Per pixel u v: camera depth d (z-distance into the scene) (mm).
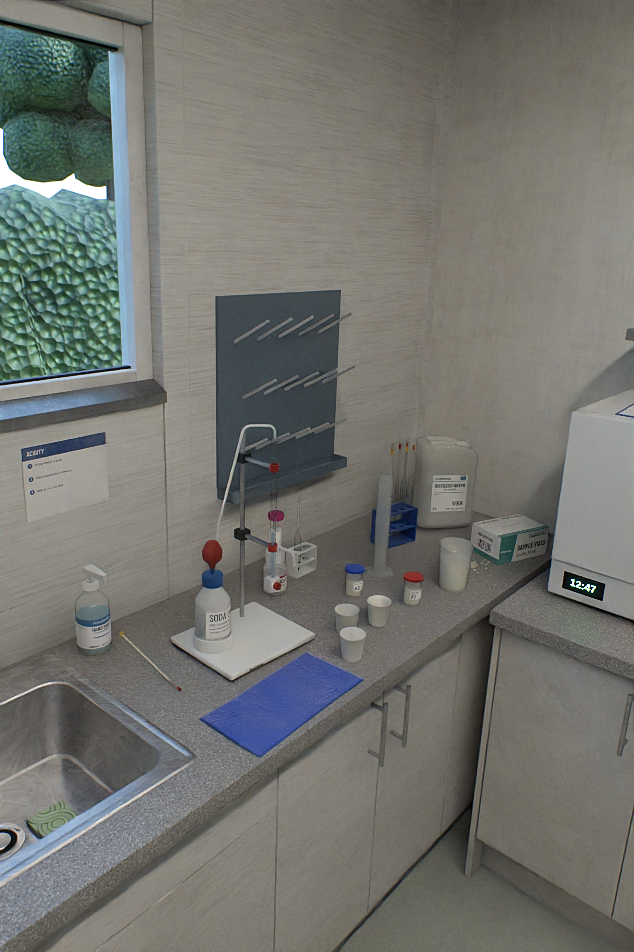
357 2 2042
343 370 2364
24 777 1533
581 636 1824
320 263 2167
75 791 1500
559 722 1917
